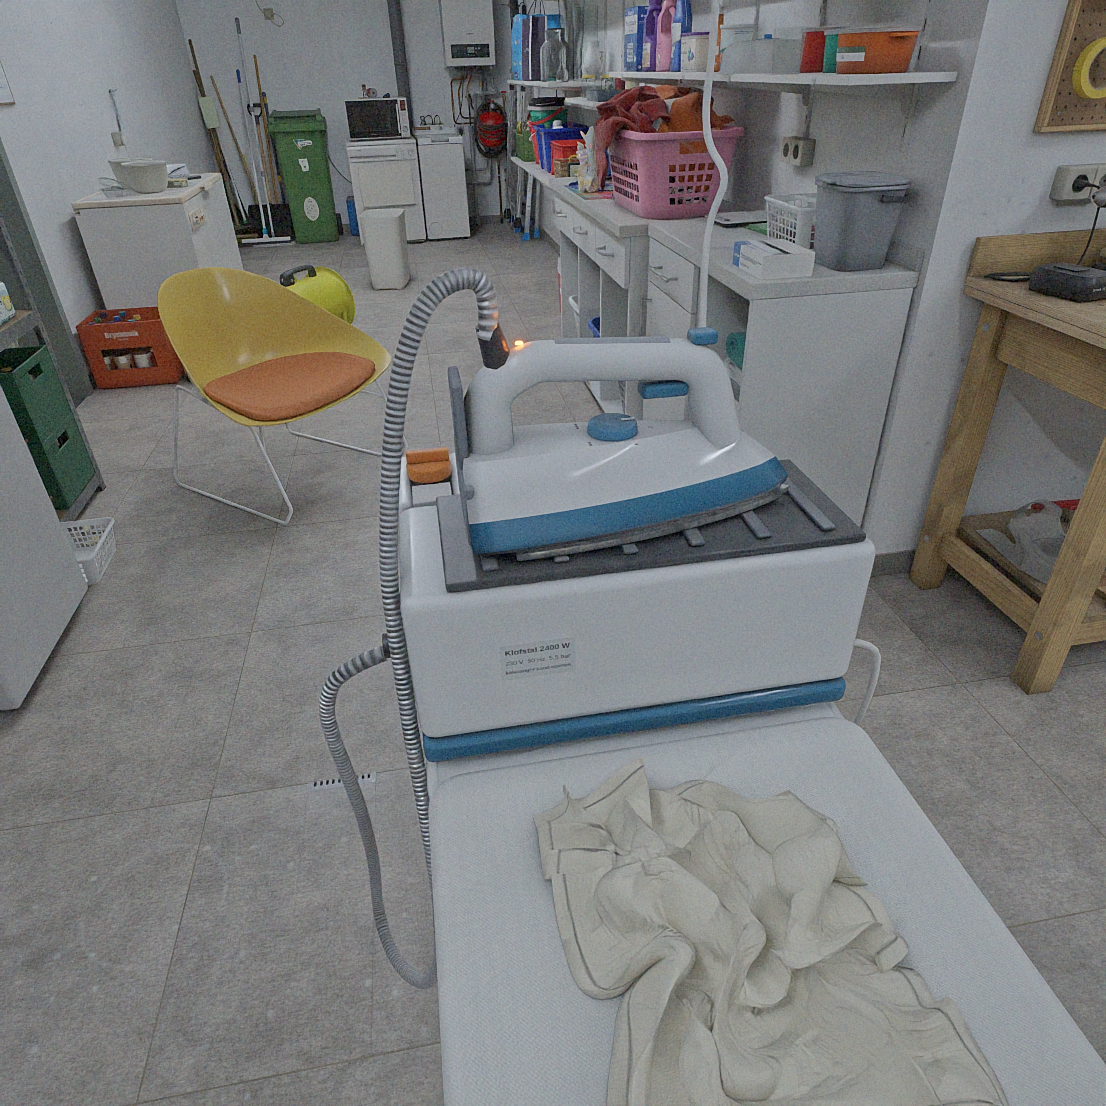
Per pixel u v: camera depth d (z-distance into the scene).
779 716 0.704
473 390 0.551
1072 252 1.908
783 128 2.517
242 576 2.495
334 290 4.368
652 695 0.650
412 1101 1.214
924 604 2.270
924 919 0.517
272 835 1.644
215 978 1.387
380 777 1.771
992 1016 0.464
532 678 0.616
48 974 1.402
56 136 3.949
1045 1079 0.435
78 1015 1.339
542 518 0.565
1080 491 2.371
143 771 1.805
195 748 1.863
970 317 1.987
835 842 0.509
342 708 1.966
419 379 4.030
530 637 0.593
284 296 3.019
